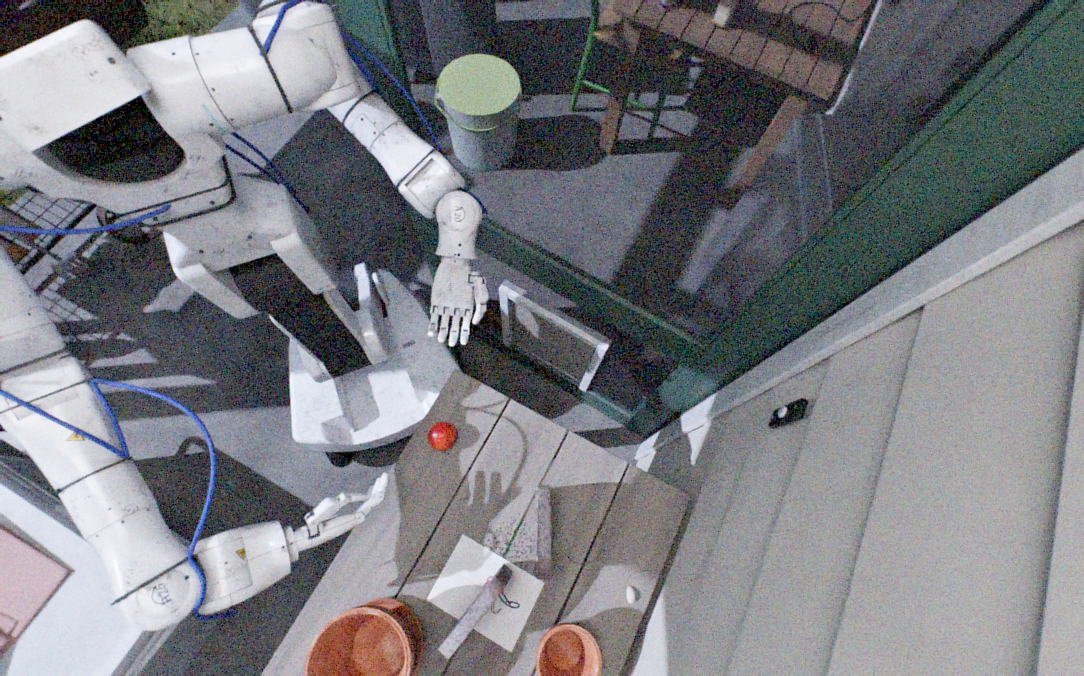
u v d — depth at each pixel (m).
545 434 1.029
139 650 1.288
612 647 0.897
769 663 0.516
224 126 0.575
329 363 1.304
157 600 0.623
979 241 0.494
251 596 0.696
